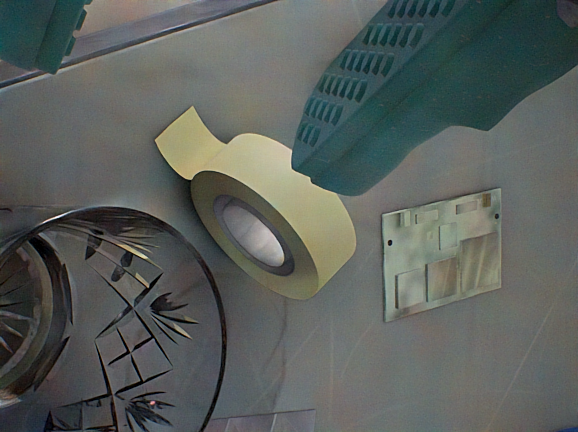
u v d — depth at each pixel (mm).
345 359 487
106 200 409
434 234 506
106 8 1180
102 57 401
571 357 578
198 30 422
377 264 490
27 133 388
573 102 551
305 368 474
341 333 483
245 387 457
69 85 394
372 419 501
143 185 417
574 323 575
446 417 529
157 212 422
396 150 163
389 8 156
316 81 457
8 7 156
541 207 548
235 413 456
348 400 491
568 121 551
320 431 484
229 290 446
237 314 450
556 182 552
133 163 413
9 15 157
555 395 574
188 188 429
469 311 528
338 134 163
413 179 496
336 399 487
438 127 153
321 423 484
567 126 551
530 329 555
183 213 429
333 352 482
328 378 483
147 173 417
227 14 428
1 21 160
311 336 474
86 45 413
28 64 168
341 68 172
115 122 407
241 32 433
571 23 70
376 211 485
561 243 560
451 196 511
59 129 394
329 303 477
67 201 400
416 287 501
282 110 449
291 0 444
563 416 581
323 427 485
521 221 541
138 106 411
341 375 487
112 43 408
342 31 461
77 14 153
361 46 166
